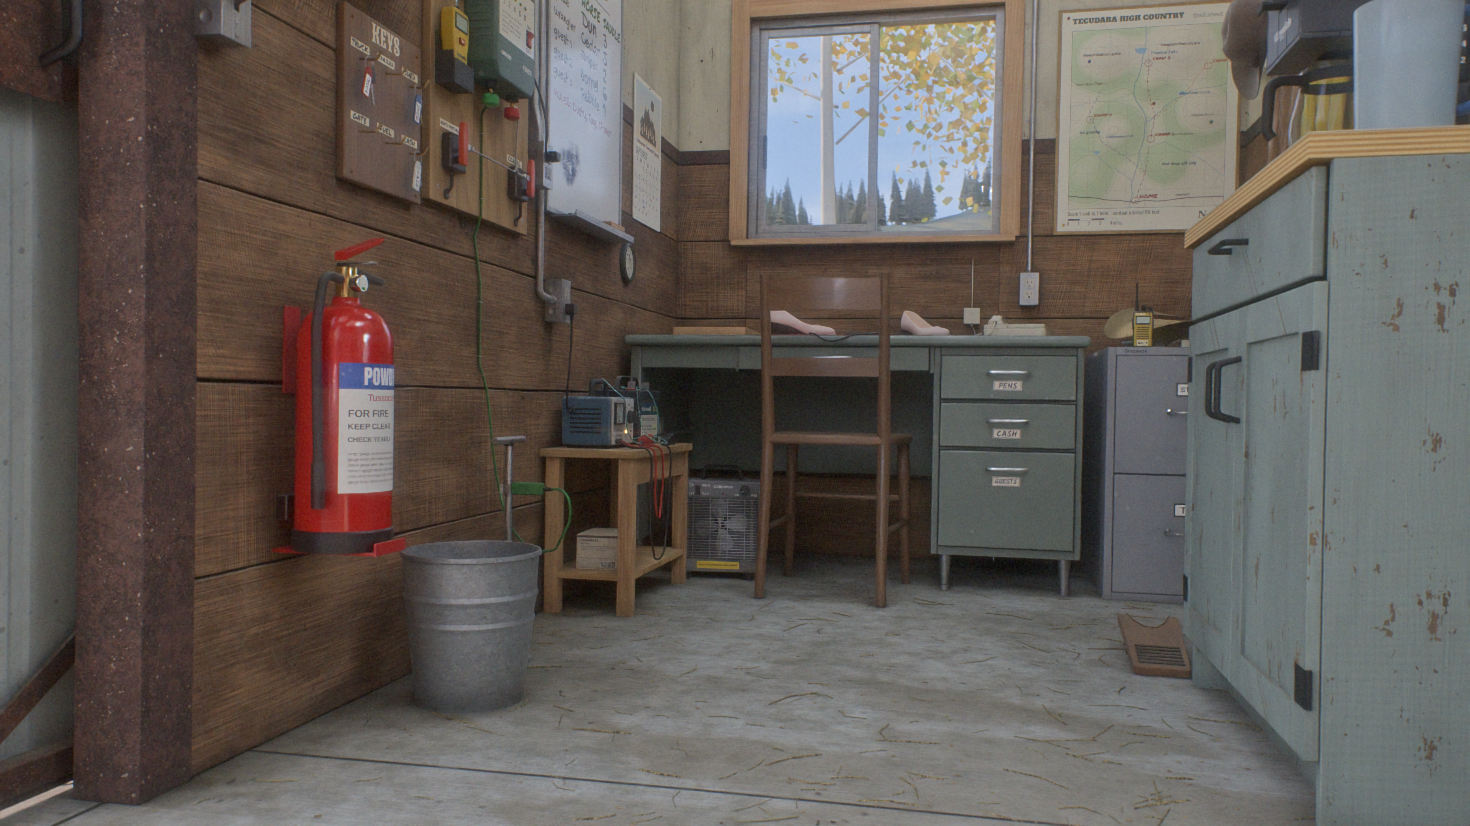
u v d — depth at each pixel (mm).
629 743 1739
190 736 1548
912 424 3792
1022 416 3117
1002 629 2670
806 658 2332
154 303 1463
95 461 1465
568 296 2816
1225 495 1830
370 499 1694
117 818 1415
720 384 3933
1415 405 1359
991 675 2215
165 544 1492
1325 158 1379
